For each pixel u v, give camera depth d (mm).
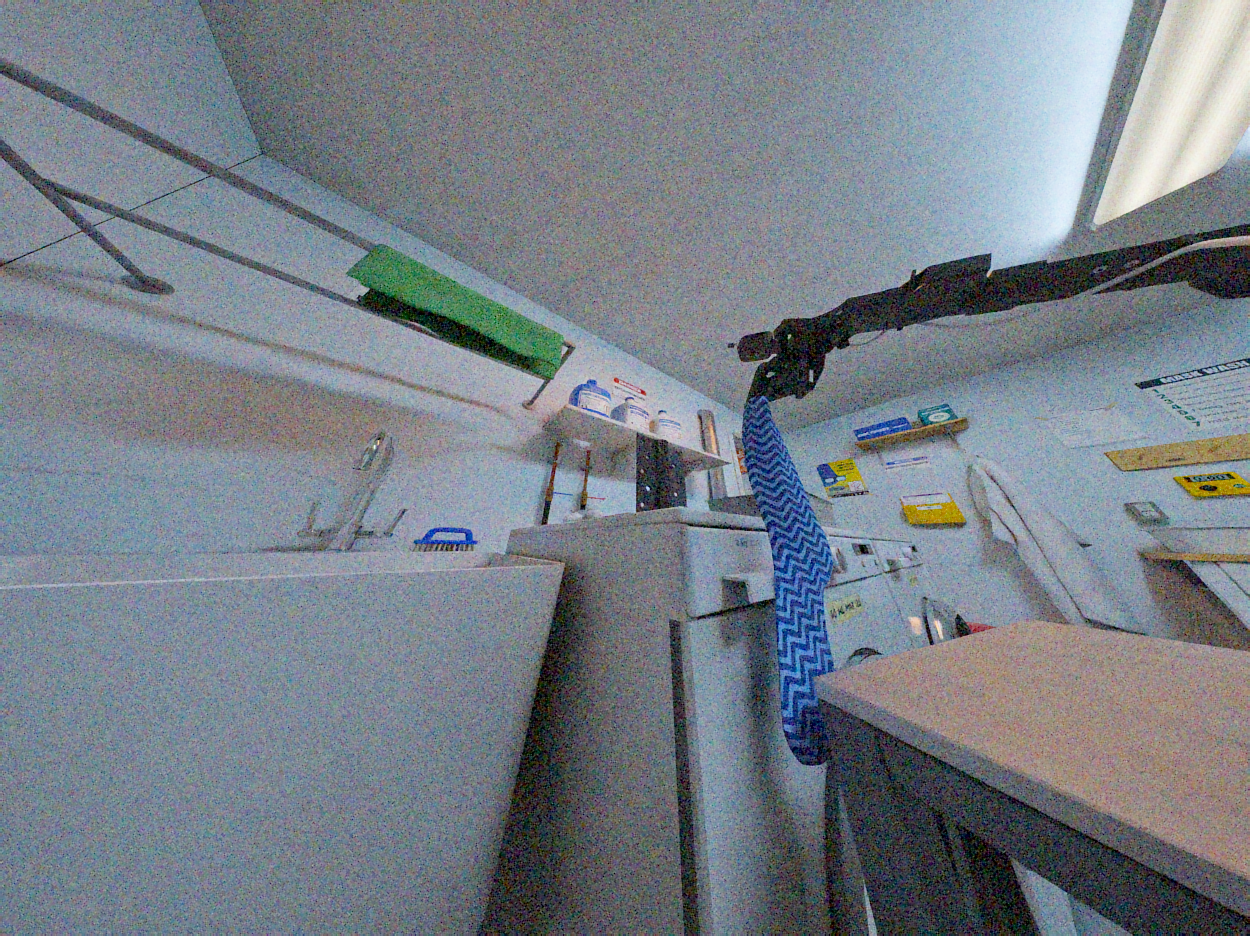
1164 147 726
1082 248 1014
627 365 1553
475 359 964
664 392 1694
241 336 617
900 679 189
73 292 502
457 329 577
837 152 775
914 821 142
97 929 119
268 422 592
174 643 149
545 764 280
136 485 466
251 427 574
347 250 835
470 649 226
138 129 355
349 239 477
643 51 620
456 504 754
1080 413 1416
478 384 934
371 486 609
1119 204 847
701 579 218
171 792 137
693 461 1316
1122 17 573
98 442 460
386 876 168
